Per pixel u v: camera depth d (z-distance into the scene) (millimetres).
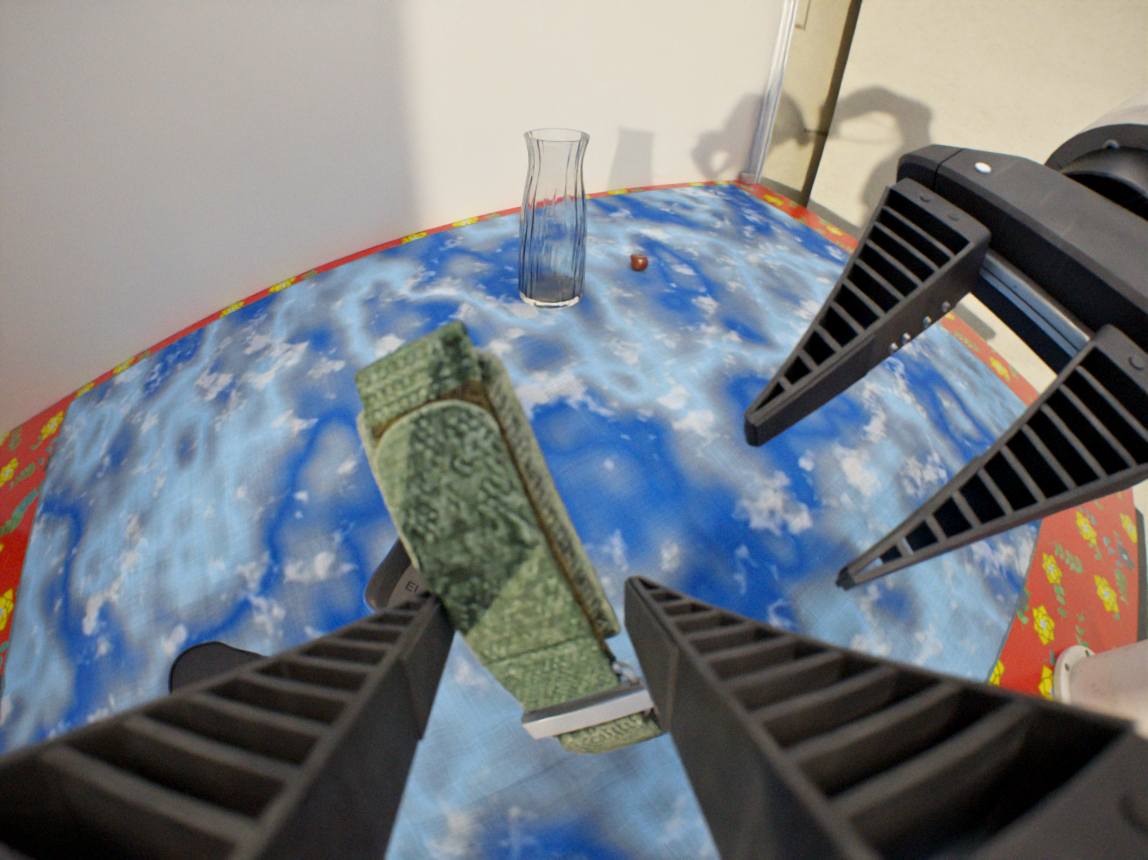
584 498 352
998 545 307
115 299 390
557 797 204
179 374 432
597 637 97
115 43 204
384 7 355
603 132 678
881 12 657
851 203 1118
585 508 346
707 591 301
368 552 309
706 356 468
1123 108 54
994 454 68
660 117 703
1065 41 350
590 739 111
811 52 897
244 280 521
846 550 319
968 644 246
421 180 585
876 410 431
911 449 394
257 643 249
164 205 368
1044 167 71
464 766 215
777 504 351
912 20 605
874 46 740
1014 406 460
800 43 856
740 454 385
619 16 504
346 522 325
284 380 426
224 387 418
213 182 396
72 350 376
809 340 108
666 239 651
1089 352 58
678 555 321
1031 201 71
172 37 240
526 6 438
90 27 178
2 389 313
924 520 73
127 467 334
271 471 351
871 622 274
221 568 283
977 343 569
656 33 553
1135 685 130
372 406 95
